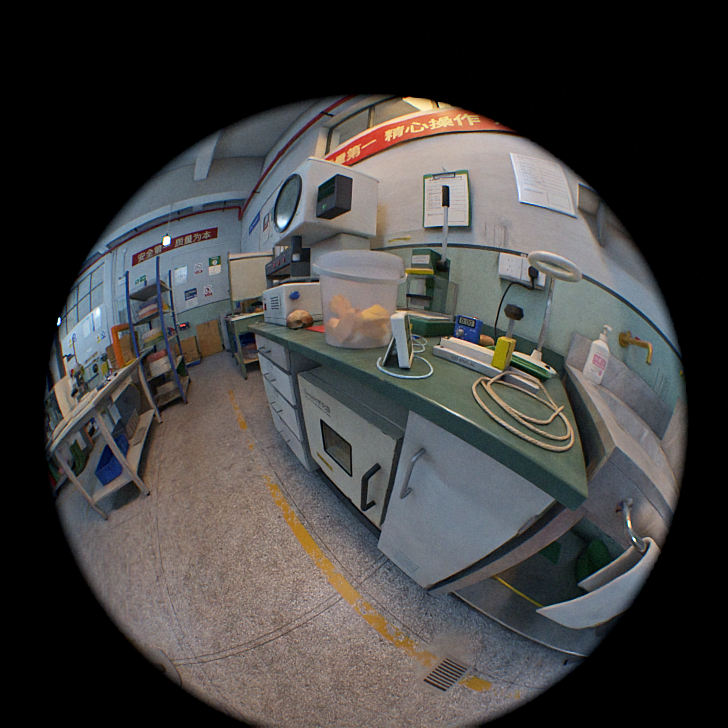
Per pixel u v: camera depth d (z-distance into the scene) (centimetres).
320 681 23.6
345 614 50.8
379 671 29.4
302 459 96.8
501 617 30.5
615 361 23.7
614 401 22.5
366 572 66.5
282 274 122.3
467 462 24.6
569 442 15.9
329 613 50.6
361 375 29.6
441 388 24.8
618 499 7.2
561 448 14.4
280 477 105.2
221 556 61.0
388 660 33.7
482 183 26.0
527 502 18.4
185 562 50.8
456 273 60.3
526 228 28.7
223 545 65.8
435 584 55.6
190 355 275.7
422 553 43.1
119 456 49.3
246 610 44.0
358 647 38.9
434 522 34.8
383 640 41.5
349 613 51.2
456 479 27.1
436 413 21.8
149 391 124.8
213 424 141.1
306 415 73.2
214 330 327.1
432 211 48.0
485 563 30.9
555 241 23.3
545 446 14.9
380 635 43.4
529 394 25.7
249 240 216.0
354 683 24.2
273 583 57.5
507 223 32.8
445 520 32.1
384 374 27.5
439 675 24.2
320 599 55.2
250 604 46.8
